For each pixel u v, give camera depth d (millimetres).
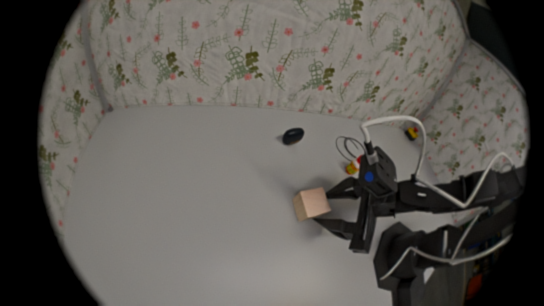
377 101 500
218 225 211
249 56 315
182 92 346
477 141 232
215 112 391
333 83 417
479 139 218
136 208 162
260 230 227
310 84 412
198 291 115
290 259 200
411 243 171
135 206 163
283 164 335
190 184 243
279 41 296
